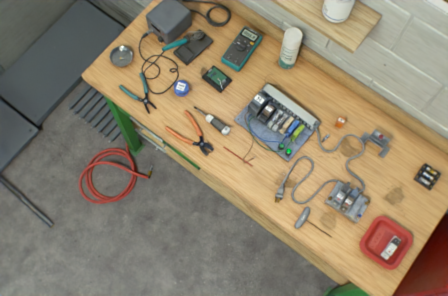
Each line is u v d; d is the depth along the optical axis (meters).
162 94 1.969
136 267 2.642
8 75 2.927
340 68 1.936
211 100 1.964
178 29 1.989
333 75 1.980
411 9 1.469
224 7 2.071
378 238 1.796
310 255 2.457
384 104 1.909
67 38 3.009
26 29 2.898
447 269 1.780
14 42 2.881
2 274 2.622
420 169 1.873
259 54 2.030
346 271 1.764
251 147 1.889
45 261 2.646
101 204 2.746
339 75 1.952
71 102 2.908
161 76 1.994
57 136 2.867
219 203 2.756
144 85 1.964
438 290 1.753
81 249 2.668
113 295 2.596
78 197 2.757
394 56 1.684
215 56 2.025
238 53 1.983
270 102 1.951
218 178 1.869
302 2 1.571
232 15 2.086
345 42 1.528
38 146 2.847
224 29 2.065
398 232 1.793
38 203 2.743
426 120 1.852
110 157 2.832
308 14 1.557
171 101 1.960
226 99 1.966
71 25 3.038
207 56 2.024
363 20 1.553
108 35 3.019
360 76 1.901
